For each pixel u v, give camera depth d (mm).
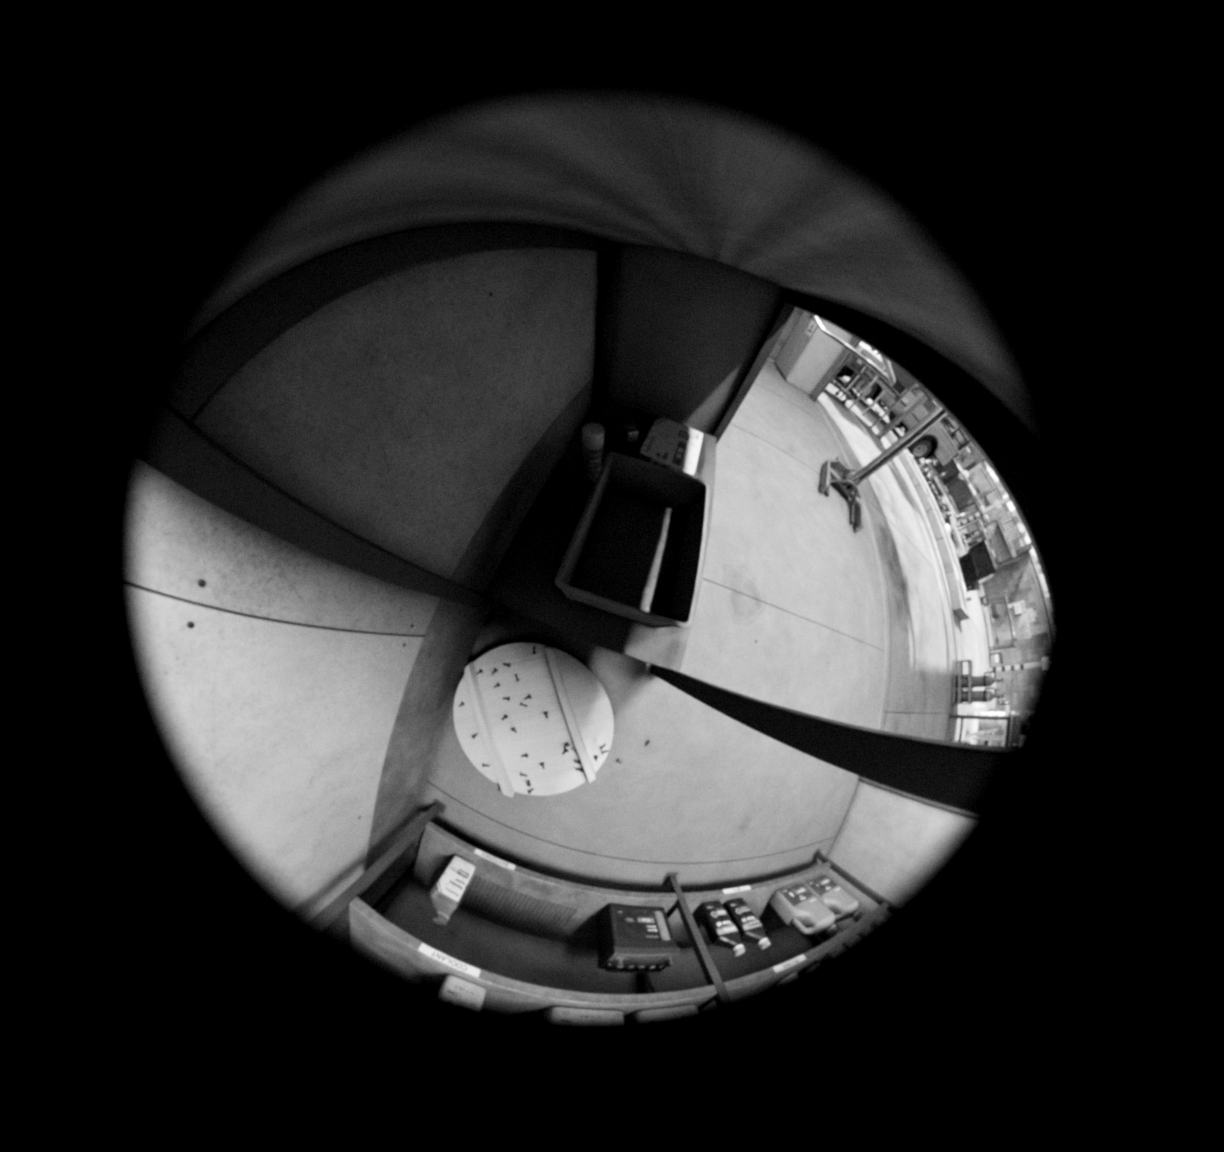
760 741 560
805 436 1303
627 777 535
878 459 695
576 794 505
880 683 576
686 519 643
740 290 334
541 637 714
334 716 182
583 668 561
